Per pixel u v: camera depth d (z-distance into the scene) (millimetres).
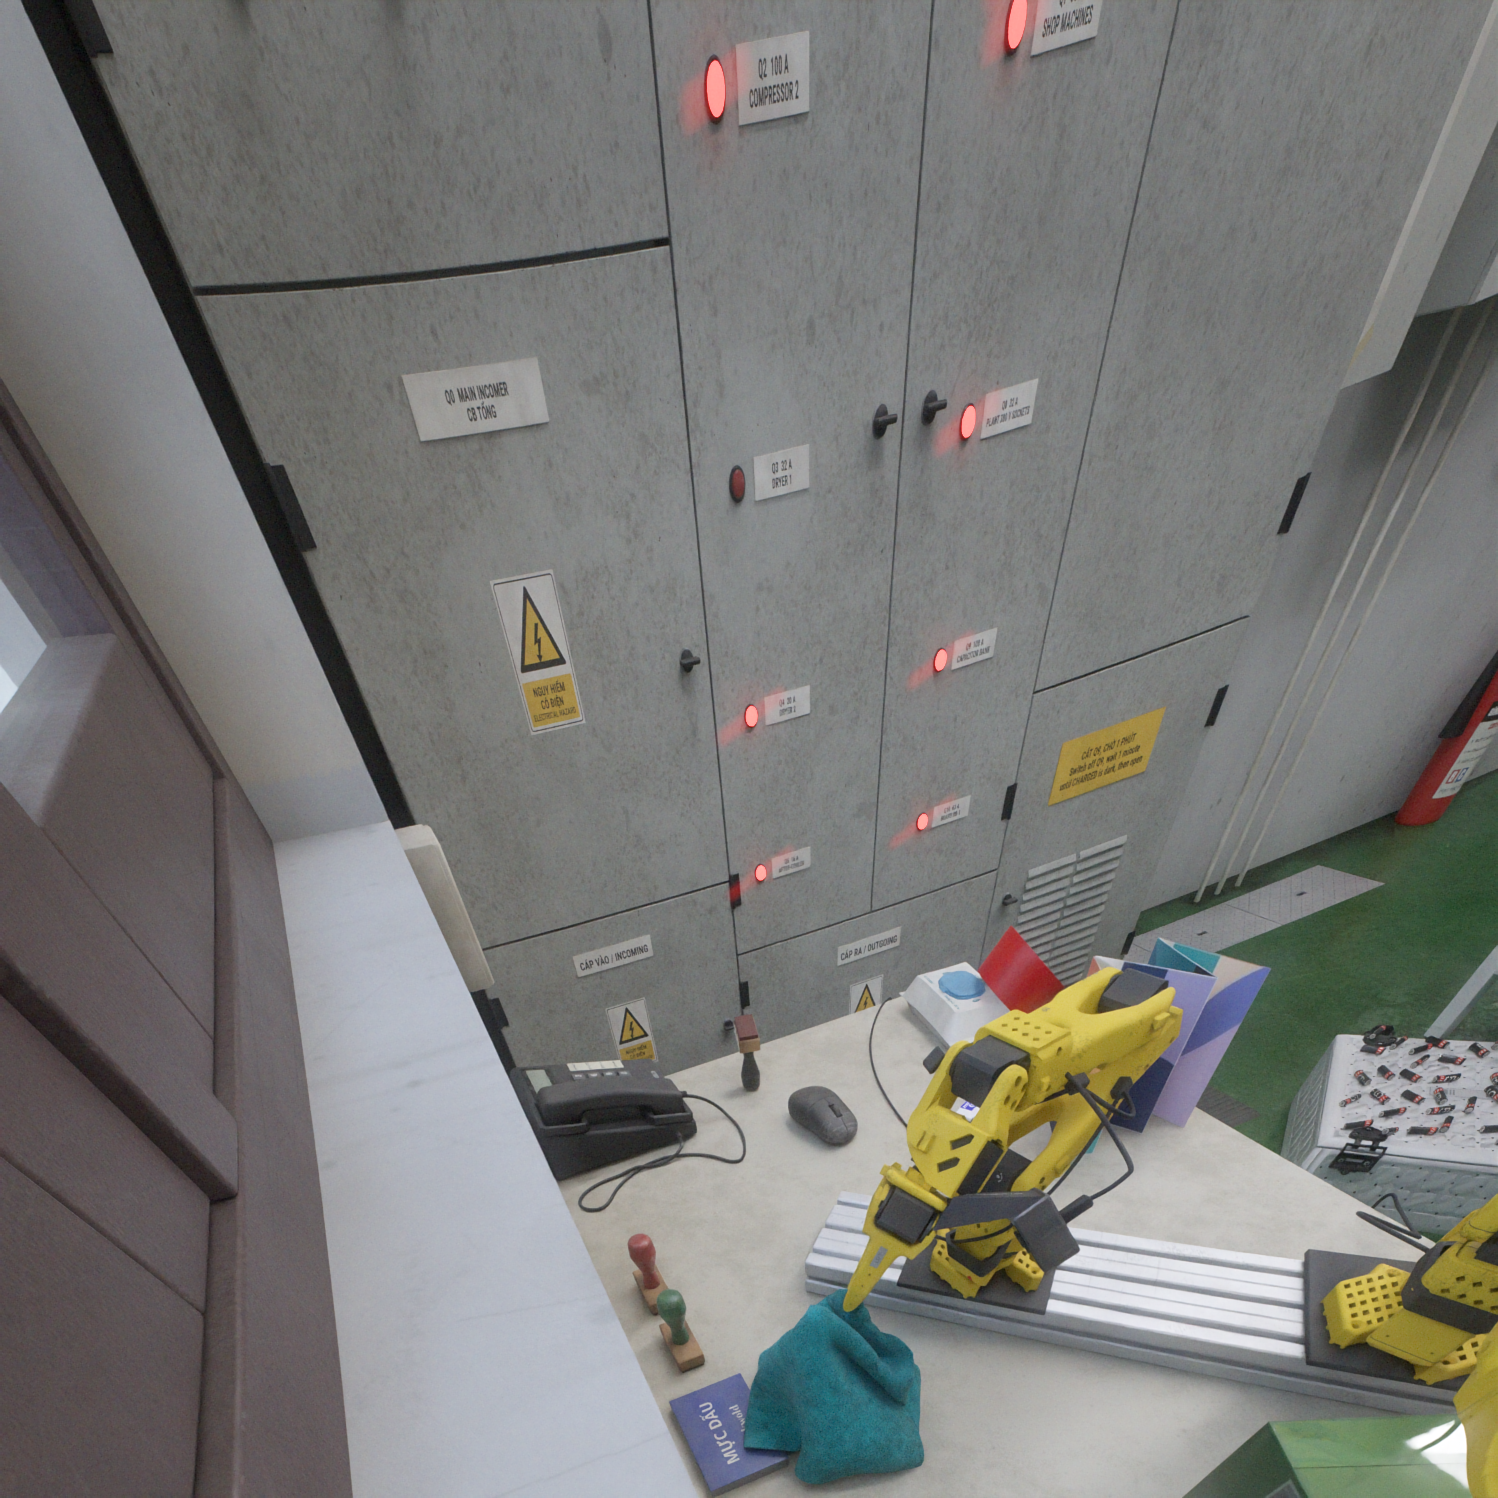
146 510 454
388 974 409
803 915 1626
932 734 1477
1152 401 1289
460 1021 367
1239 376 1321
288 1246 228
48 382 422
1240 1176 677
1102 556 1400
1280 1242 622
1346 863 2669
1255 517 1471
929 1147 390
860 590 1279
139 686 407
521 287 969
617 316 1008
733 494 1141
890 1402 511
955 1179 381
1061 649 1473
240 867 412
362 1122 317
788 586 1237
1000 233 1103
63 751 263
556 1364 220
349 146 884
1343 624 2243
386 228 916
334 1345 229
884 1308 626
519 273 963
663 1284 648
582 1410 207
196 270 893
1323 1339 500
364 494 1018
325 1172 296
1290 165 1196
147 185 868
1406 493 2075
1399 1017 2084
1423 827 2741
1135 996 404
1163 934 2553
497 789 1262
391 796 1613
